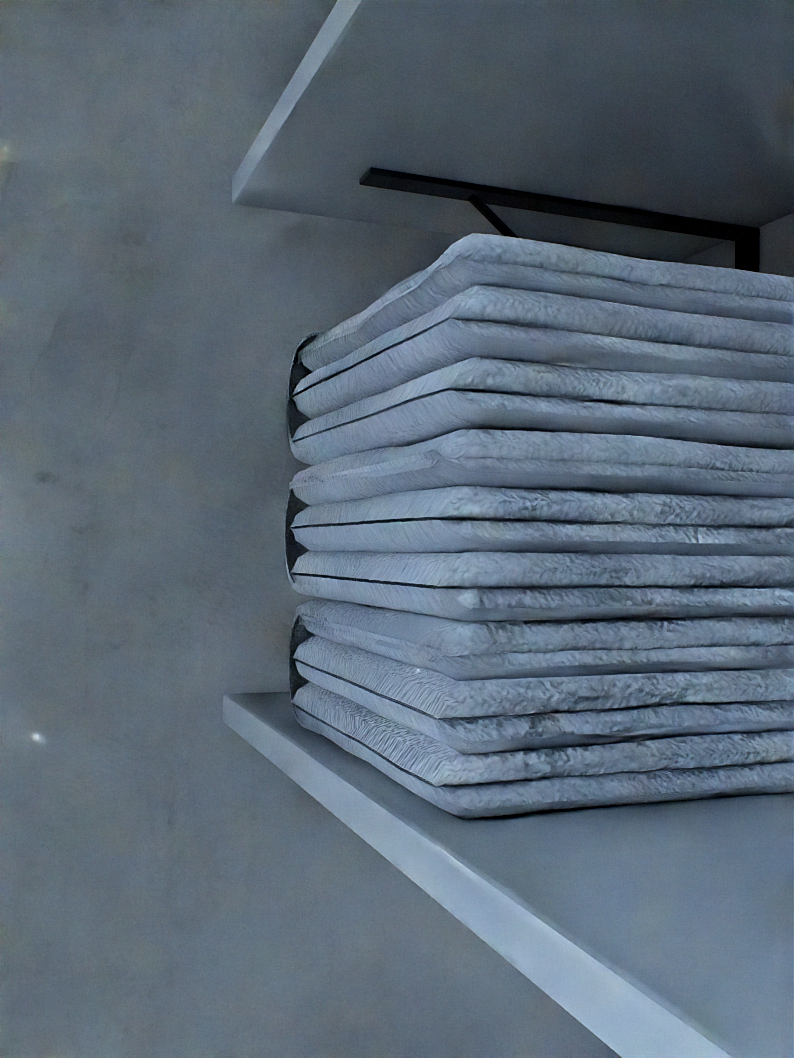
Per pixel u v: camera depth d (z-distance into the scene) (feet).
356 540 1.489
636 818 1.216
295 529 1.795
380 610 1.538
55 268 2.197
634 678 1.278
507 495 1.209
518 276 1.213
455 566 1.182
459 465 1.177
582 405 1.250
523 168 2.005
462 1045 2.509
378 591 1.381
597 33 1.482
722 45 1.512
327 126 1.818
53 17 2.205
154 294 2.272
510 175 2.043
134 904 2.232
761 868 1.029
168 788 2.263
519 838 1.124
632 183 2.078
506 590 1.205
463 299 1.175
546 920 0.876
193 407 2.298
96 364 2.224
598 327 1.253
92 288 2.224
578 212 2.220
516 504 1.211
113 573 2.229
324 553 1.689
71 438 2.202
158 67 2.284
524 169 2.010
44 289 2.188
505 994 2.554
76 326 2.210
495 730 1.187
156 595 2.261
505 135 1.847
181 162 2.299
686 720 1.296
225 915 2.304
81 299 2.215
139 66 2.269
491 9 1.420
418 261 2.505
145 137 2.271
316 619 1.668
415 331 1.291
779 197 2.149
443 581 1.181
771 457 1.356
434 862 1.096
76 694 2.196
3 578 2.147
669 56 1.547
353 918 2.413
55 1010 2.169
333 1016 2.391
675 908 0.909
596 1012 0.790
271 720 1.875
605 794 1.249
